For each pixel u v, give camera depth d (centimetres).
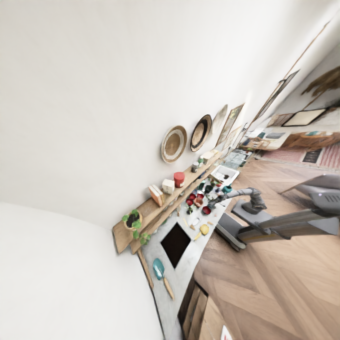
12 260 26.7
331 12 151.2
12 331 23.9
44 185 33.7
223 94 83.1
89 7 26.3
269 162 315.3
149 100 41.6
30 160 29.6
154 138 53.6
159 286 85.3
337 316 134.8
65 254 35.0
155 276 88.9
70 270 34.2
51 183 34.4
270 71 129.7
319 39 190.2
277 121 444.6
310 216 75.8
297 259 158.2
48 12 24.0
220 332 79.6
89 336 33.3
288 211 203.1
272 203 214.8
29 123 26.8
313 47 196.4
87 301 35.2
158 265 92.3
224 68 67.4
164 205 76.0
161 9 34.3
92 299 36.7
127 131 41.2
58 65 25.8
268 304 133.3
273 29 85.1
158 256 97.1
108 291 43.5
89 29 26.9
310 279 147.8
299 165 293.7
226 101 93.6
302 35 132.1
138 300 61.6
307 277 148.6
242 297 134.4
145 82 37.7
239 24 59.3
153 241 106.2
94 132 34.1
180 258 100.7
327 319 132.9
